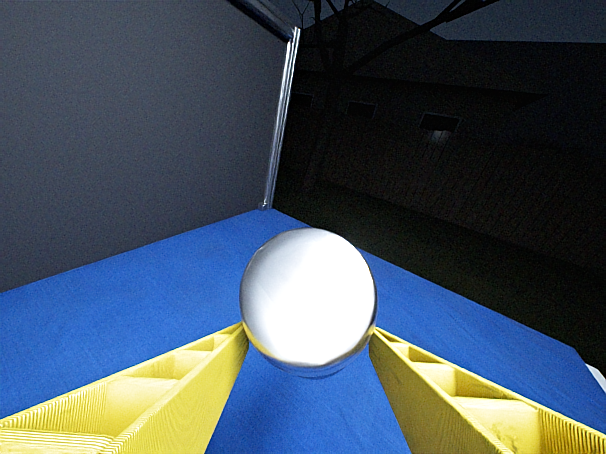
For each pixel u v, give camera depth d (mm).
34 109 405
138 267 601
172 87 583
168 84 572
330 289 70
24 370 354
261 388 397
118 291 520
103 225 571
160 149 617
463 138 3846
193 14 559
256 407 370
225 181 869
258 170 1014
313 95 7895
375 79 6654
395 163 4520
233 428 340
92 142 490
